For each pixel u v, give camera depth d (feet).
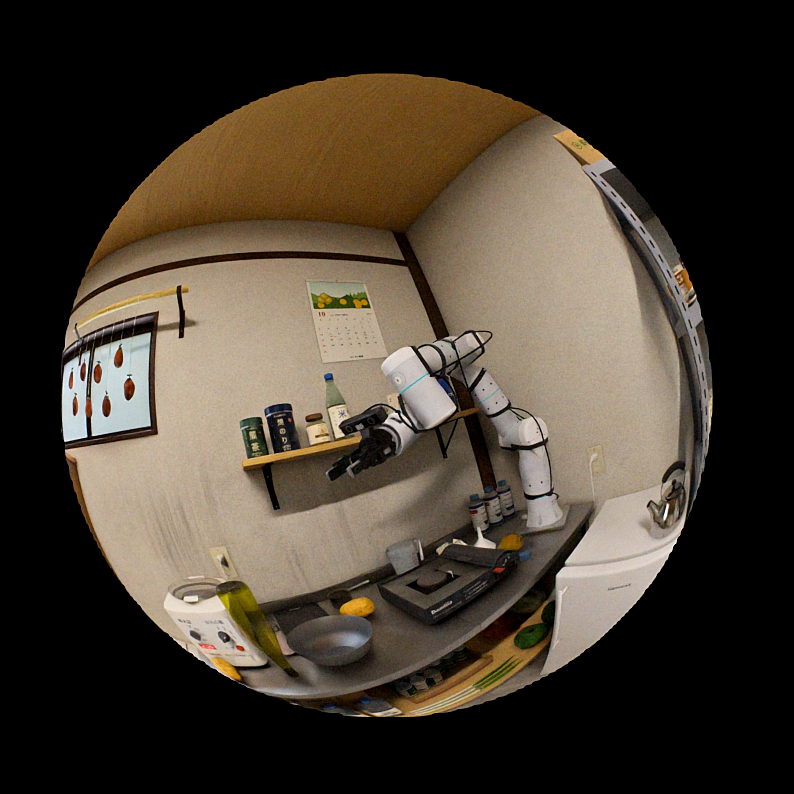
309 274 3.951
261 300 3.458
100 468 1.687
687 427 1.500
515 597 1.718
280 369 3.335
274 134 2.077
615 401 2.584
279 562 2.596
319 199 3.848
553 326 3.235
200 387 2.773
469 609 1.783
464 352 3.035
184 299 2.887
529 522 3.034
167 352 2.633
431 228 4.742
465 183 3.754
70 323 1.322
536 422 2.997
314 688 0.836
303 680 0.943
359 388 3.779
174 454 2.399
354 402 3.683
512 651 2.143
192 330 2.872
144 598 1.255
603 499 2.722
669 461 1.777
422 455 3.923
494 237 3.673
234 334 3.153
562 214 2.564
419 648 1.375
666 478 1.178
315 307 3.811
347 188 3.768
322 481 3.170
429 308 4.905
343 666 1.213
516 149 2.587
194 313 2.930
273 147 2.351
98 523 1.297
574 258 2.680
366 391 3.815
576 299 2.840
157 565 1.756
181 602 1.109
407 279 4.918
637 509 1.804
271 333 3.406
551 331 3.278
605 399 2.714
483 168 3.316
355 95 1.633
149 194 1.666
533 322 3.495
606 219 1.987
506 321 3.884
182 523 2.189
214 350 2.971
